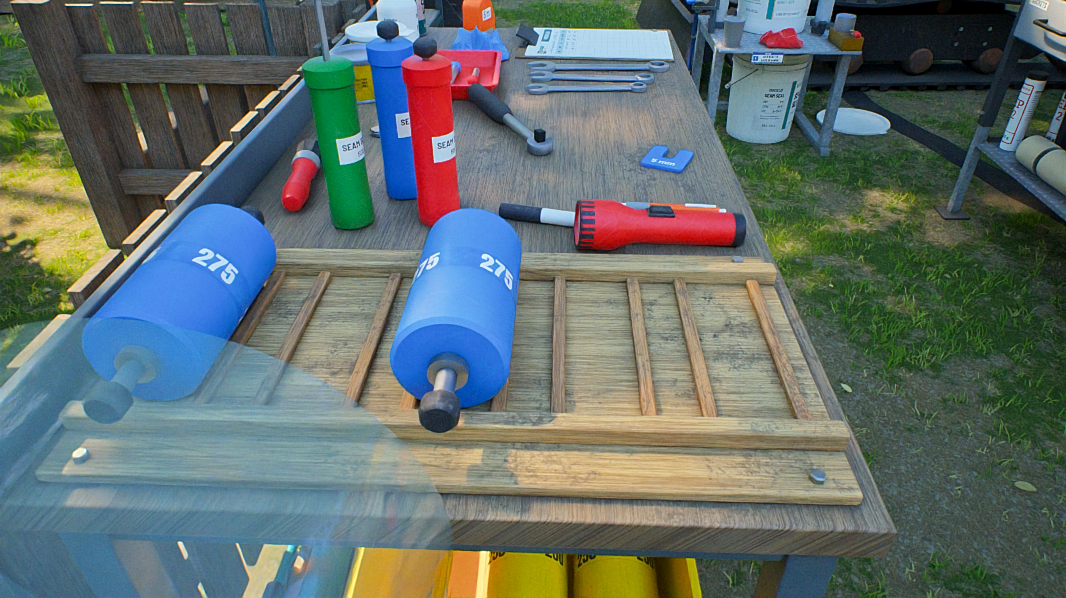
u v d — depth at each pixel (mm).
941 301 2004
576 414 549
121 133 2133
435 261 598
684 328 657
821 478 512
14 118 3072
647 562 971
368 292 719
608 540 513
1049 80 3482
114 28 1957
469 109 1186
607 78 1301
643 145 1060
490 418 545
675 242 801
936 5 3354
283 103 1037
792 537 503
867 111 3227
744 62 2815
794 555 547
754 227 854
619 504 515
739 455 538
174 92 2054
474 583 1057
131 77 1988
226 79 1981
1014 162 2144
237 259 635
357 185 821
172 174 2159
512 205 861
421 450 542
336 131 778
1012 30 2104
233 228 653
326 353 639
